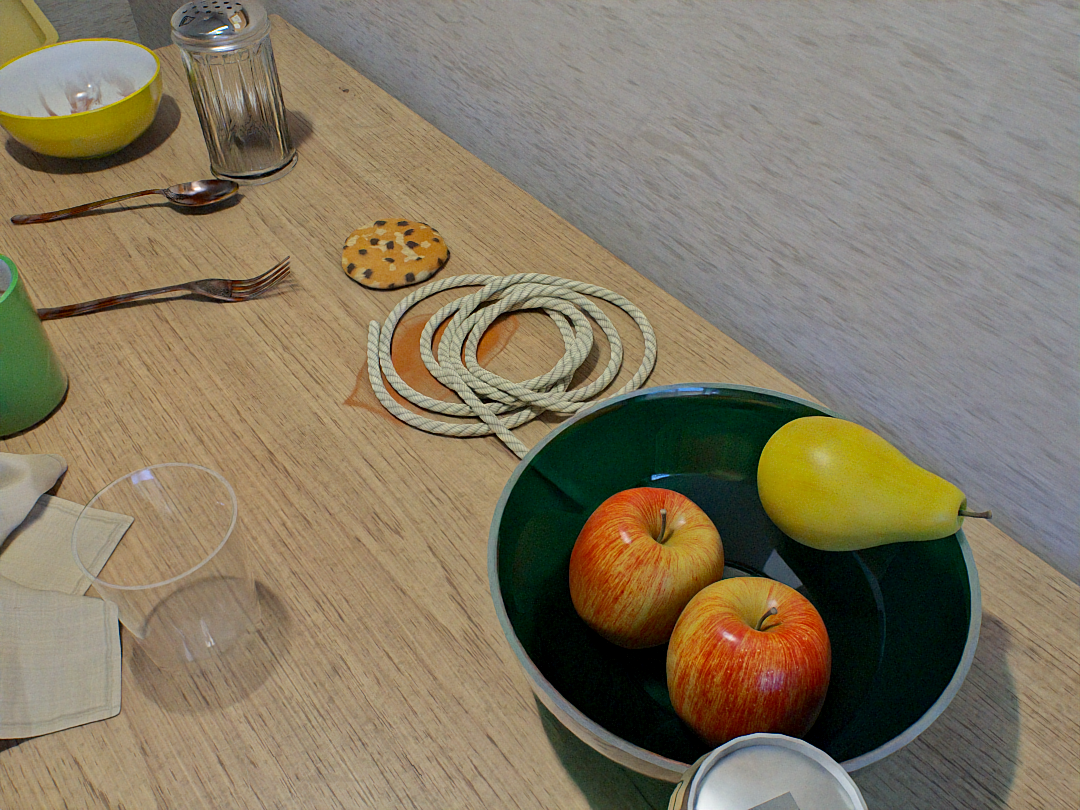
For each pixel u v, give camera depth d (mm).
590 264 769
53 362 653
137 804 473
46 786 480
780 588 467
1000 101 505
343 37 1090
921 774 477
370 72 1075
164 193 822
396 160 882
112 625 535
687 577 473
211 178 865
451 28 900
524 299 722
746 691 432
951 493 460
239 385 678
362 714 504
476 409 637
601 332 711
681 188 740
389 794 474
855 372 679
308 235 802
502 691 512
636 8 692
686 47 669
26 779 483
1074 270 514
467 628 539
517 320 722
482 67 888
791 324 710
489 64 876
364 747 491
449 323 709
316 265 773
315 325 722
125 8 1716
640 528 481
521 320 722
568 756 486
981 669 516
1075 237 506
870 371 667
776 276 700
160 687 517
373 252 763
